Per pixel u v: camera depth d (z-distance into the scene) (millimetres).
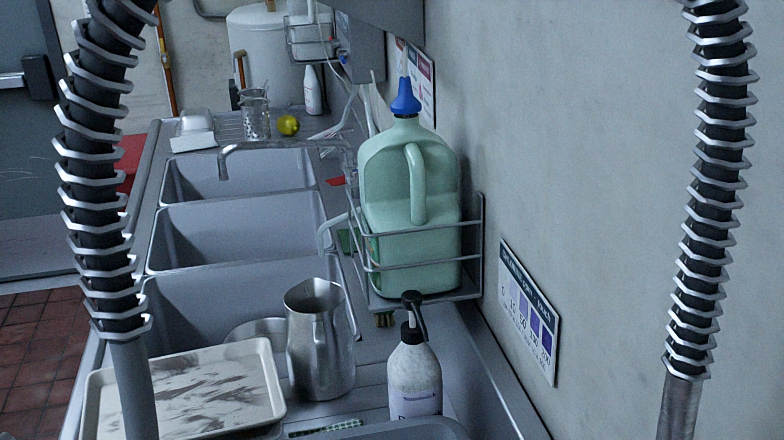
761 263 494
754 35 472
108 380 1328
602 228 727
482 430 1132
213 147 2598
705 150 368
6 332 3226
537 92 850
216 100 3330
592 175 734
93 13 272
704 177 365
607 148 695
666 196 602
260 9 2976
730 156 359
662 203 610
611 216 705
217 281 1836
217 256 2258
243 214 2214
